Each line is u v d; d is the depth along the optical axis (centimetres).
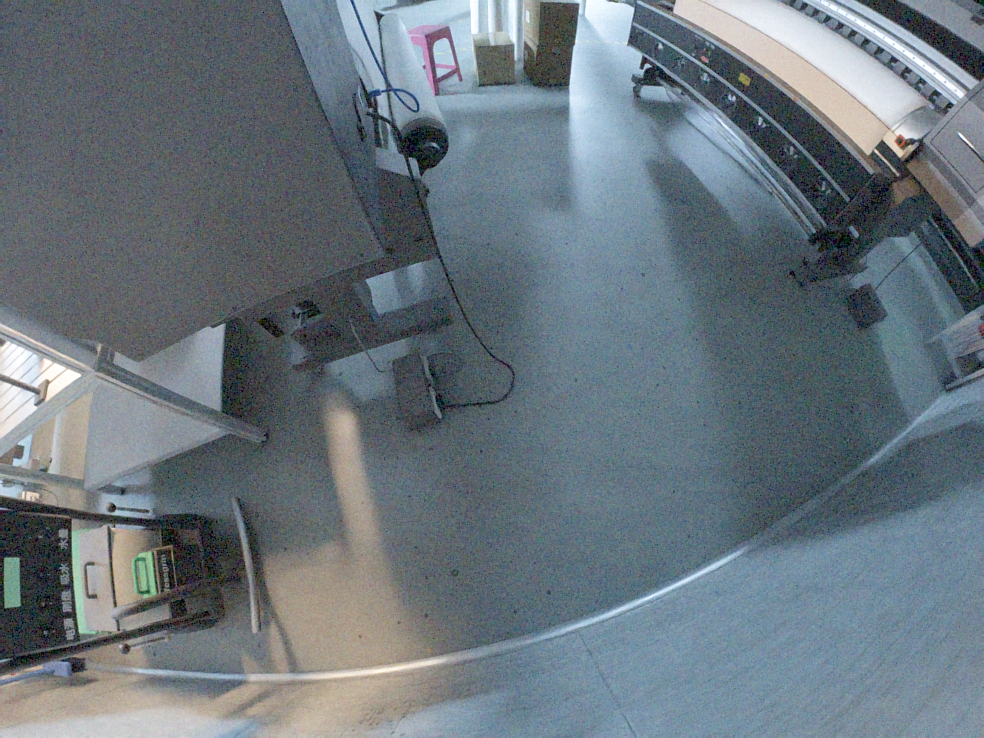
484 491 108.5
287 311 132.7
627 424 115.2
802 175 99.5
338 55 29.8
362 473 110.2
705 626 64.1
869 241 102.6
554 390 119.5
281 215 29.7
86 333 27.1
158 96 13.3
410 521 105.2
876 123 66.7
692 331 127.4
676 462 110.5
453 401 118.4
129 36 8.5
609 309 130.3
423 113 67.7
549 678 66.7
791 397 117.8
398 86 76.4
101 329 28.3
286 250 34.2
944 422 85.4
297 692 75.5
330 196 30.3
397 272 137.4
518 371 121.9
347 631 92.4
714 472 109.0
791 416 115.1
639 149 169.6
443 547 102.6
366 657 89.7
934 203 73.2
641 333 126.9
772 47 89.2
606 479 109.3
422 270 137.4
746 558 91.7
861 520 68.3
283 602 94.5
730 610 65.7
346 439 114.1
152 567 61.6
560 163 162.2
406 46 90.7
